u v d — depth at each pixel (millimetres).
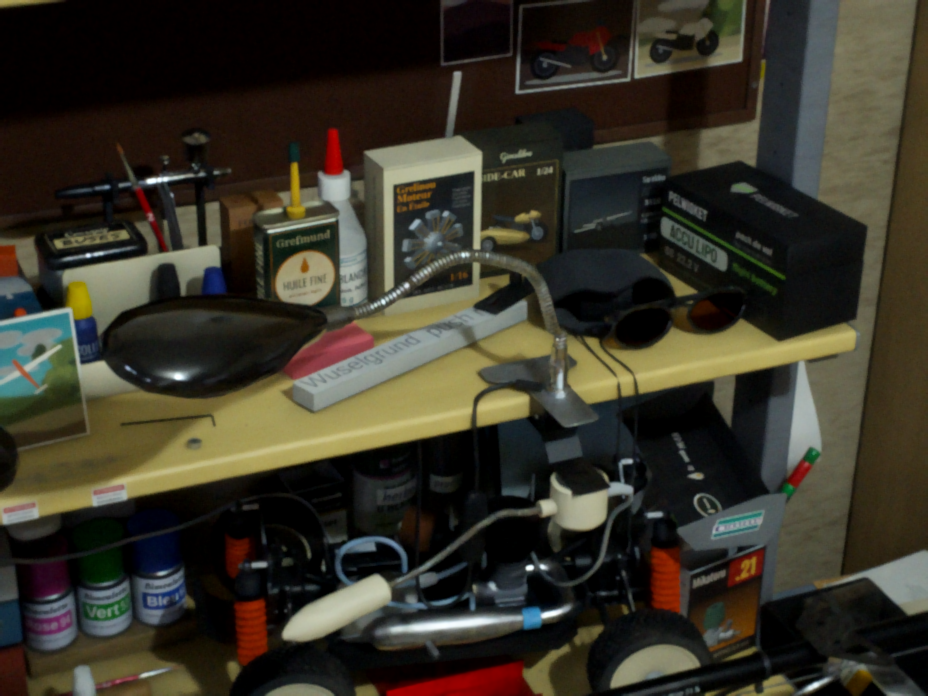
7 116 1605
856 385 2172
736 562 1727
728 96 1902
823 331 1531
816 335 1524
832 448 2202
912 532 2133
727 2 1849
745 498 1652
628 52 1828
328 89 1717
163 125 1667
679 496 1667
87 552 1702
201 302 1137
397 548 1668
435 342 1466
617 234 1647
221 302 1144
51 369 1338
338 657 1651
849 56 1953
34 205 1651
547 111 1676
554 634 1677
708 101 1895
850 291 1533
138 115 1653
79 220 1685
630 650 1599
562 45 1795
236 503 1684
